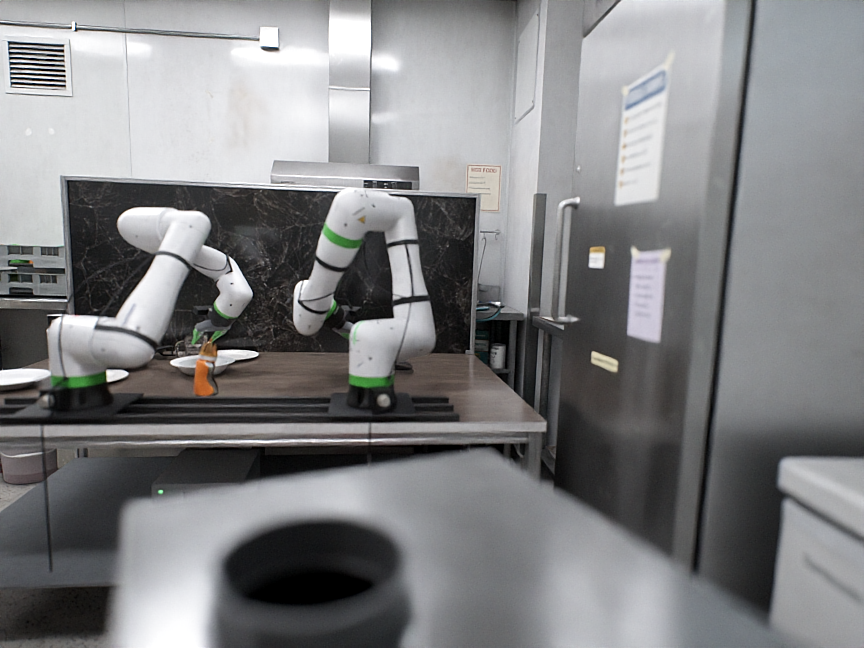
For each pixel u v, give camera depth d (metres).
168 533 0.542
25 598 1.869
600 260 1.485
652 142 1.211
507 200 3.334
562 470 1.760
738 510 1.097
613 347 1.393
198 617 0.422
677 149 1.108
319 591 0.551
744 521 1.101
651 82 1.221
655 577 0.493
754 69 0.981
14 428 1.459
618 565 0.510
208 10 3.084
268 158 3.216
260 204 2.486
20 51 3.038
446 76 3.231
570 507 0.624
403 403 1.687
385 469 0.716
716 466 1.080
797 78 0.989
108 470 2.366
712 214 1.013
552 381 2.845
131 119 3.130
